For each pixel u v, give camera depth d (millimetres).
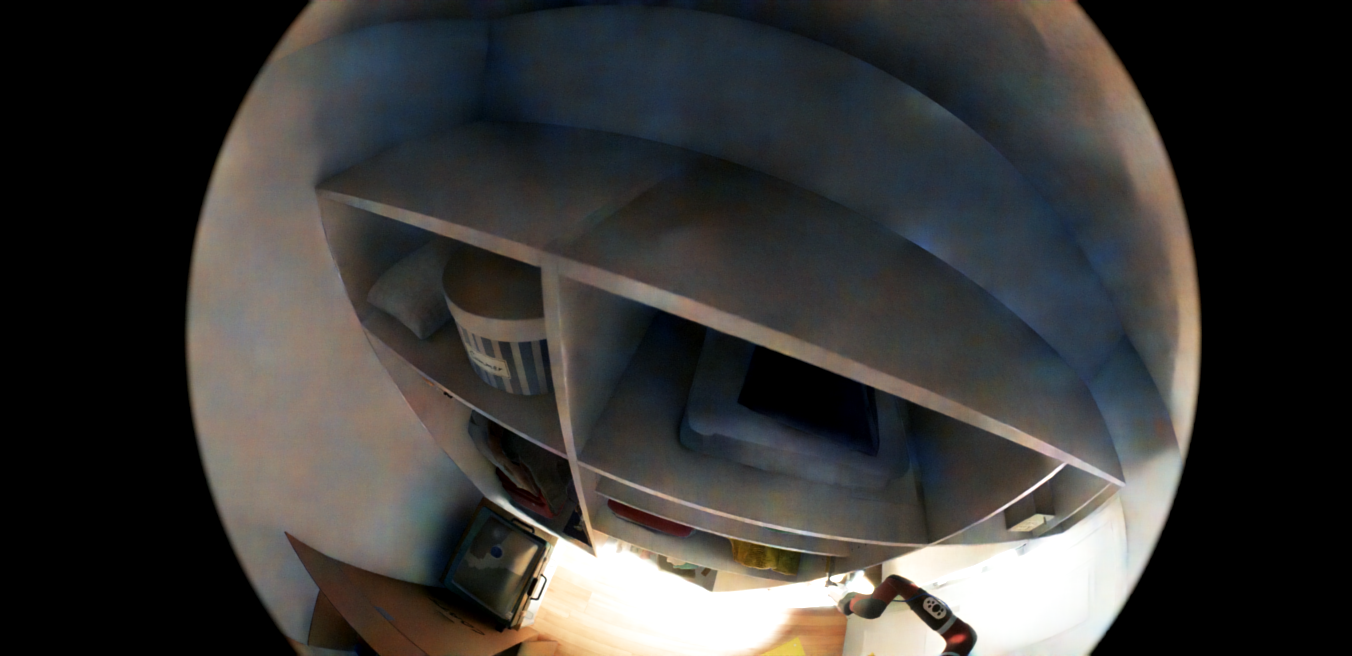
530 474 1086
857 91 472
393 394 689
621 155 482
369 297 489
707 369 540
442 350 539
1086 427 298
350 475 486
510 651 992
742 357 573
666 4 414
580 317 317
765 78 512
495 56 533
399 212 234
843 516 498
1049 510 400
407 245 593
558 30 486
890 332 265
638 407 584
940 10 116
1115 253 182
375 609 281
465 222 232
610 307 407
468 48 453
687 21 453
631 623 1389
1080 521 364
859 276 340
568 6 433
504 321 402
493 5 328
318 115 163
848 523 488
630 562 1639
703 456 542
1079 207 237
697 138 636
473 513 1272
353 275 436
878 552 601
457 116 579
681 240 285
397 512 702
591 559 1649
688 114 603
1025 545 619
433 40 333
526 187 310
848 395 513
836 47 414
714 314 224
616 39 500
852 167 586
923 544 459
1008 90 163
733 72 518
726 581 1483
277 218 168
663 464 513
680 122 619
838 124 534
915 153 512
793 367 525
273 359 221
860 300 294
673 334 751
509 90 607
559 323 273
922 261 521
